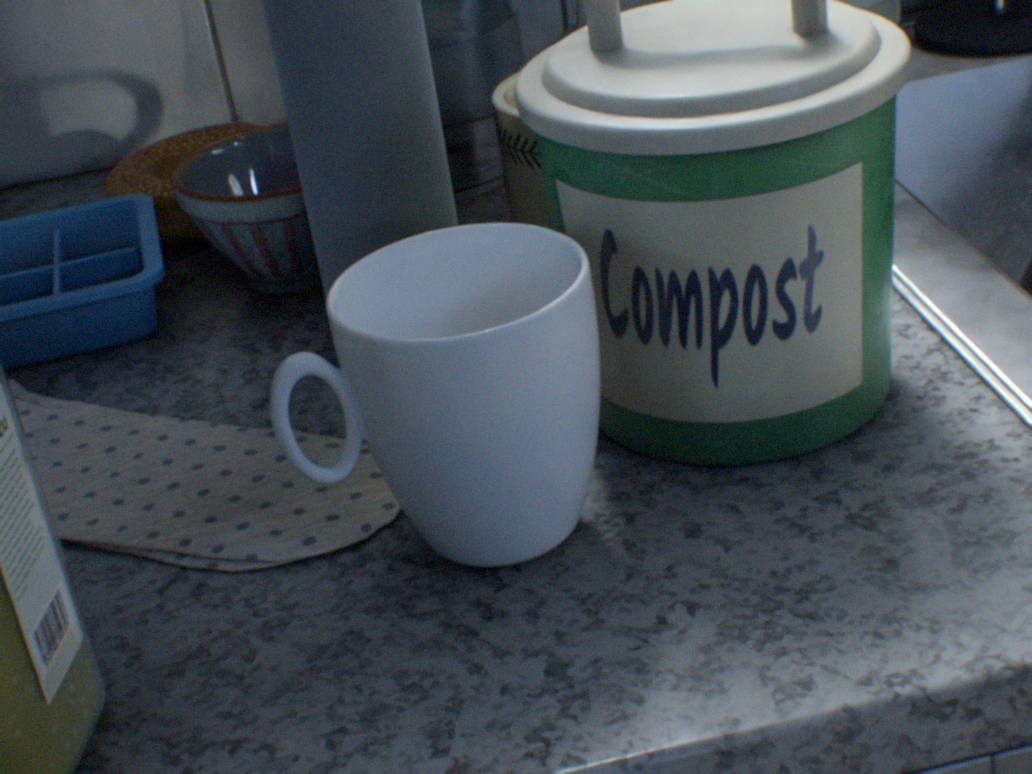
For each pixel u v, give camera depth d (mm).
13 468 469
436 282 580
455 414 513
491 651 525
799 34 569
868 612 516
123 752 506
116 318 747
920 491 570
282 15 651
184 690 529
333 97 659
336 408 679
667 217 550
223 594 573
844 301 575
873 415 618
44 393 728
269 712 513
